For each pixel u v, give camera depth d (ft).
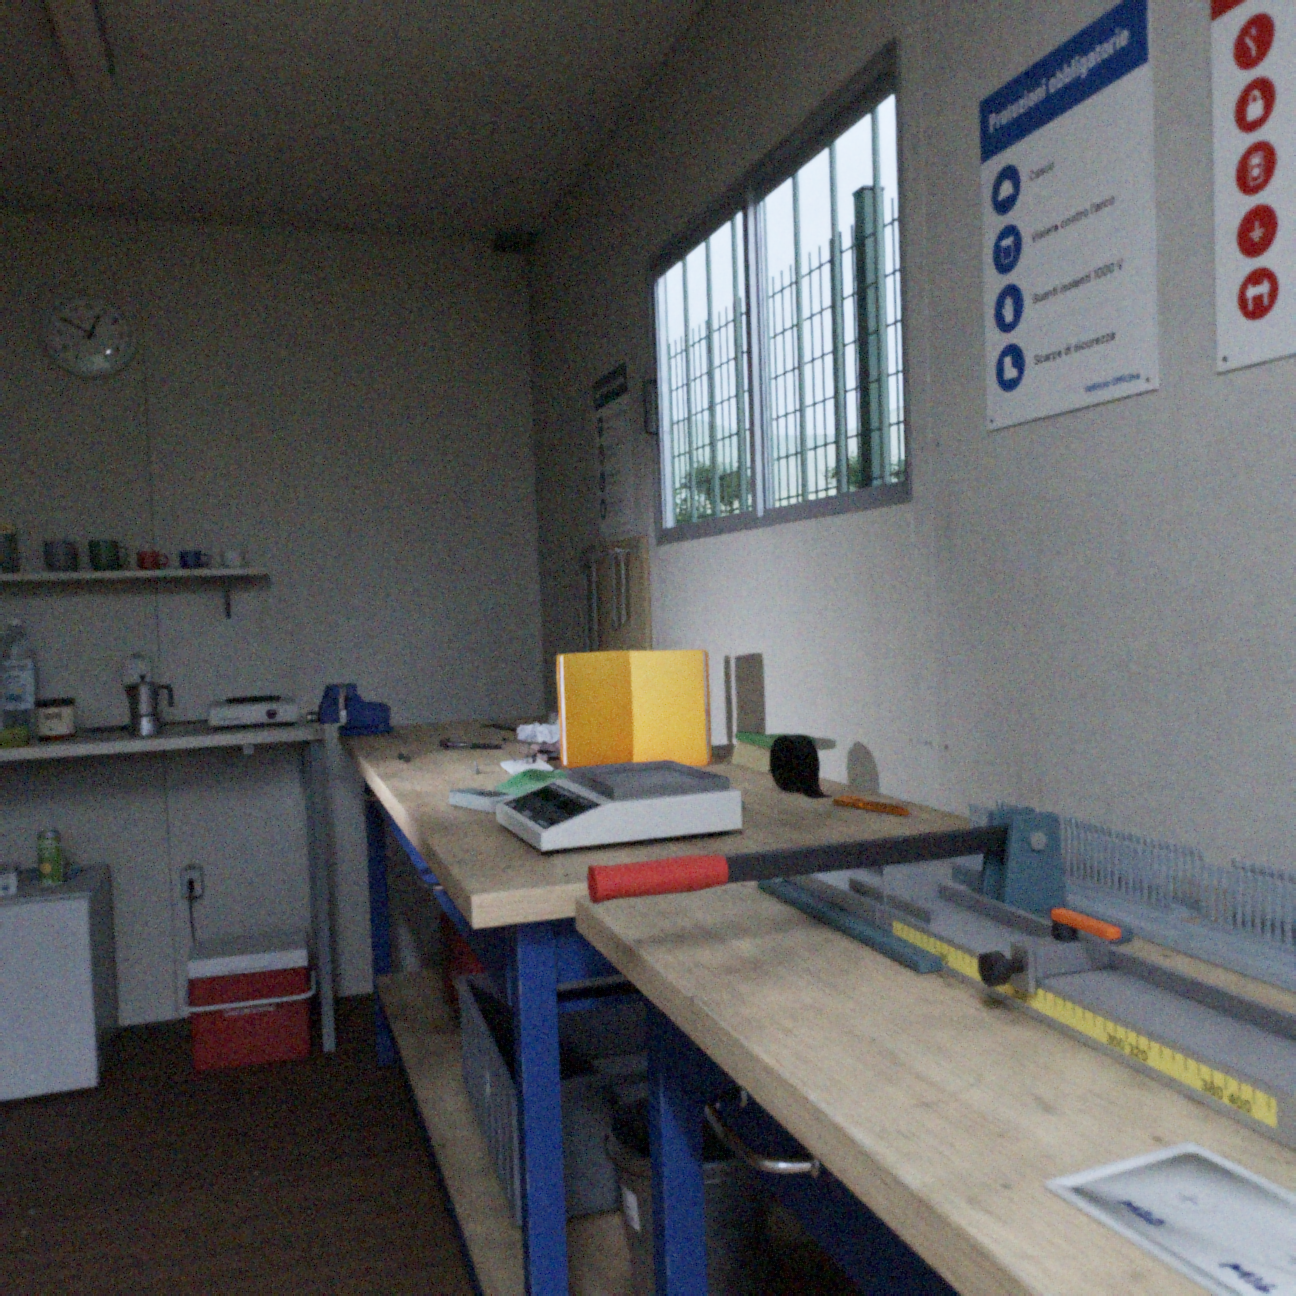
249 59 8.214
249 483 11.784
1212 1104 2.237
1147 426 4.115
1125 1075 2.409
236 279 11.701
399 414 12.235
